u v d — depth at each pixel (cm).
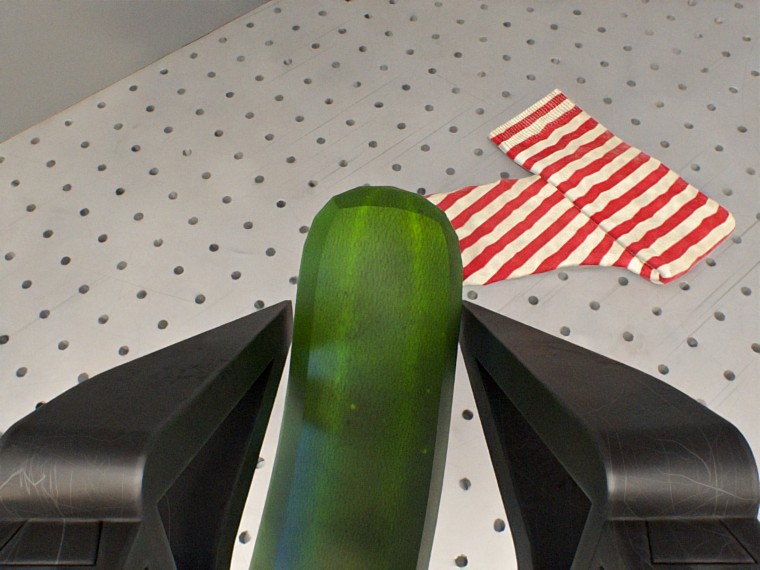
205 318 33.2
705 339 32.3
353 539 12.6
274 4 44.7
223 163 38.0
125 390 8.5
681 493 7.0
